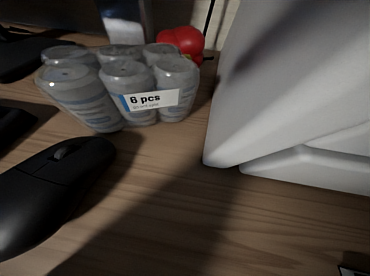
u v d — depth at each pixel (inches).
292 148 2.54
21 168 3.20
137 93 3.63
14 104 6.20
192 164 4.93
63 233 3.49
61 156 3.47
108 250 3.35
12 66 7.21
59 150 3.48
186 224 3.79
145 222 3.76
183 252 3.42
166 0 9.30
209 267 3.28
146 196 4.17
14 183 2.90
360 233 3.93
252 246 3.58
